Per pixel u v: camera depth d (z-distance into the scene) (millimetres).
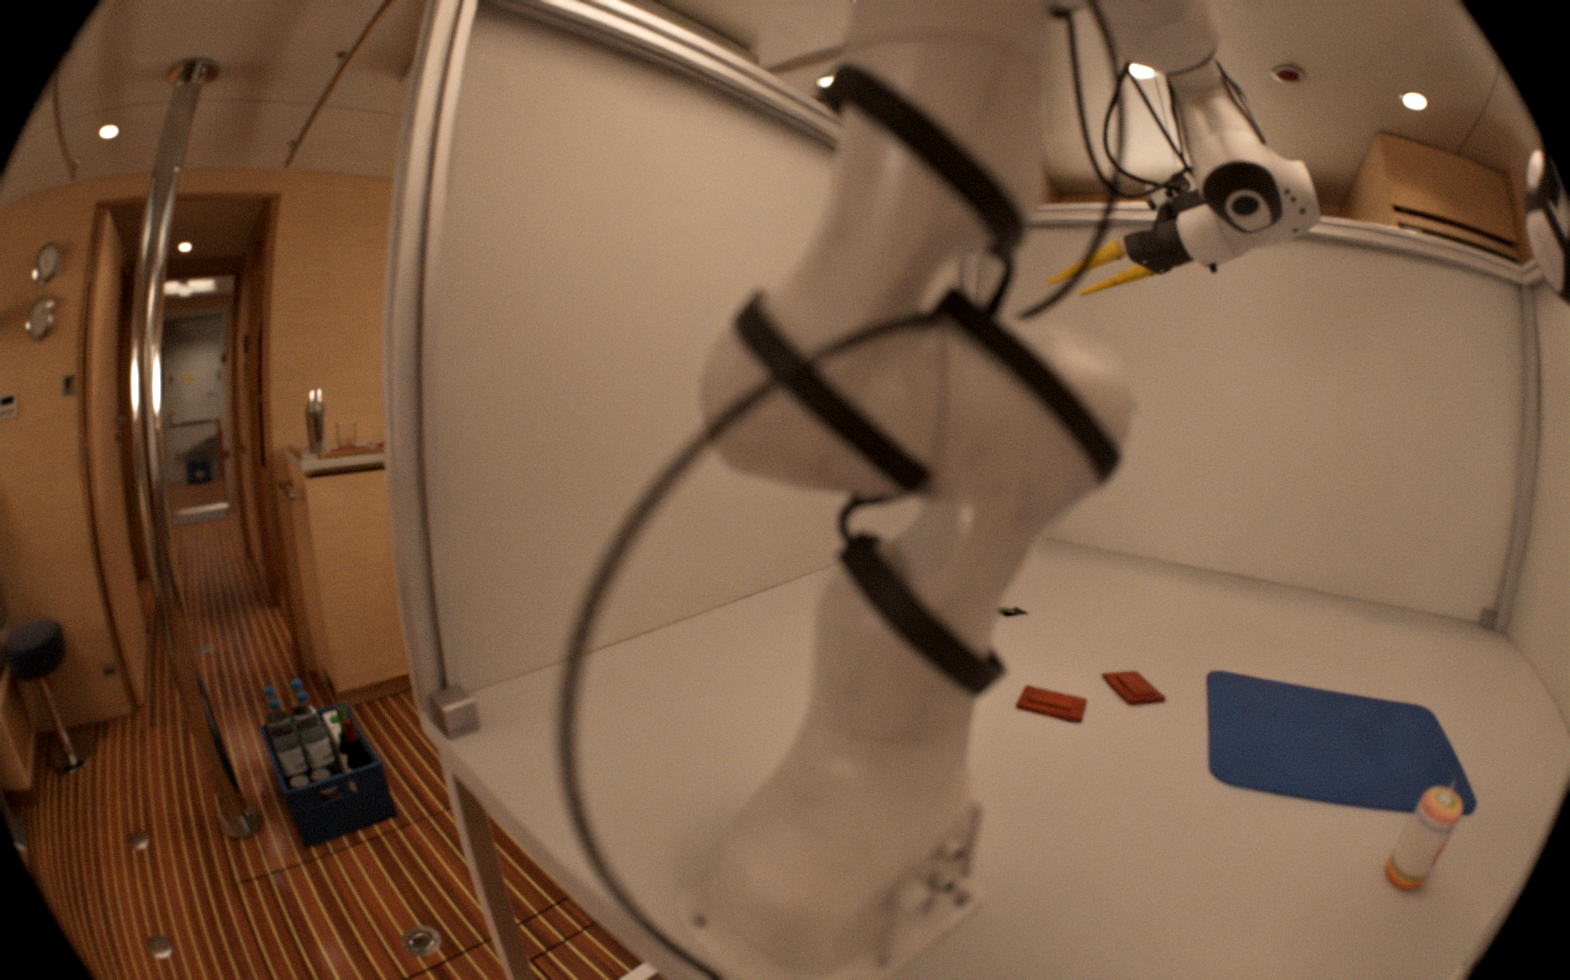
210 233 2172
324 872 1102
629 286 701
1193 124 495
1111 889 361
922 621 322
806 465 323
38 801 616
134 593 1788
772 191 862
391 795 1374
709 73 689
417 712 1922
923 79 239
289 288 1793
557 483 671
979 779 513
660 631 815
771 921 307
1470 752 366
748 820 357
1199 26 312
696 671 709
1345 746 470
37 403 973
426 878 1192
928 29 228
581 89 590
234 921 817
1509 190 560
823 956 293
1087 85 1224
